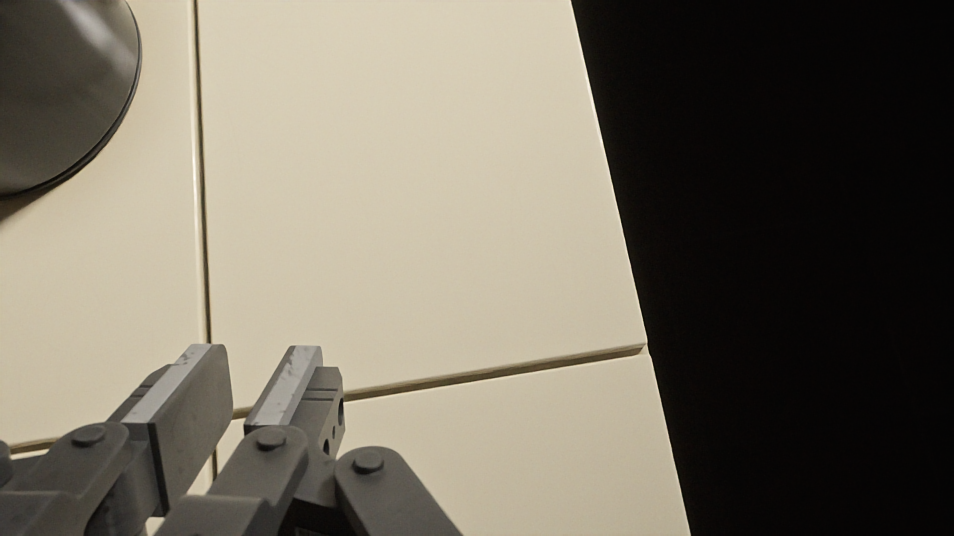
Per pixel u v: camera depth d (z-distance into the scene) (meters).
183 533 0.091
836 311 1.080
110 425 0.124
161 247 0.267
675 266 1.114
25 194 0.273
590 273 0.255
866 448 1.022
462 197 0.266
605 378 0.244
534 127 0.273
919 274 1.090
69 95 0.251
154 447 0.129
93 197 0.275
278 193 0.271
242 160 0.276
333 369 0.156
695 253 1.118
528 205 0.264
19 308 0.263
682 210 1.140
